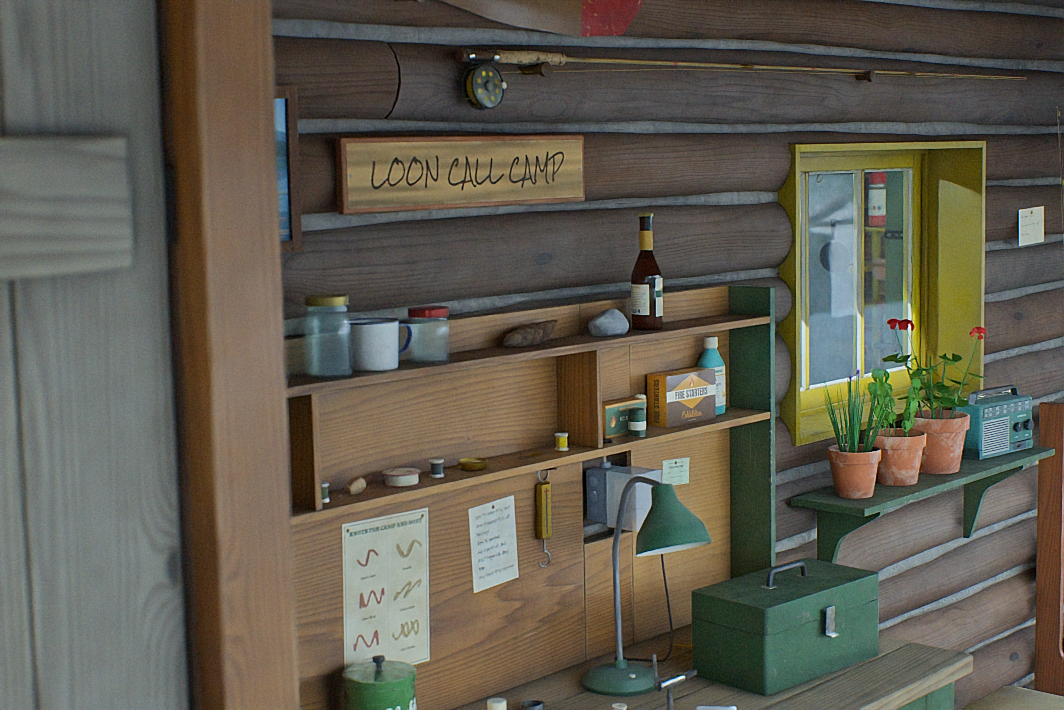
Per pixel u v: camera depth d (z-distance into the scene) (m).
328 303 2.674
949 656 3.314
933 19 4.241
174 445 1.571
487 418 3.082
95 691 1.524
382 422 2.891
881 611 4.231
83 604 1.509
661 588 3.499
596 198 3.382
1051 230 4.838
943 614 4.520
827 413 4.240
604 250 3.356
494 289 3.162
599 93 3.316
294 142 2.725
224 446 1.559
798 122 3.892
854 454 3.821
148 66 1.522
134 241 1.524
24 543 1.464
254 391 1.581
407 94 2.941
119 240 1.487
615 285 3.447
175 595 1.583
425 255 2.990
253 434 1.583
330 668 2.841
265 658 1.611
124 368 1.525
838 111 3.961
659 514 2.957
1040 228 4.712
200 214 1.528
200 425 1.561
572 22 3.186
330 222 2.867
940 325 4.581
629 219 3.429
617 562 3.174
